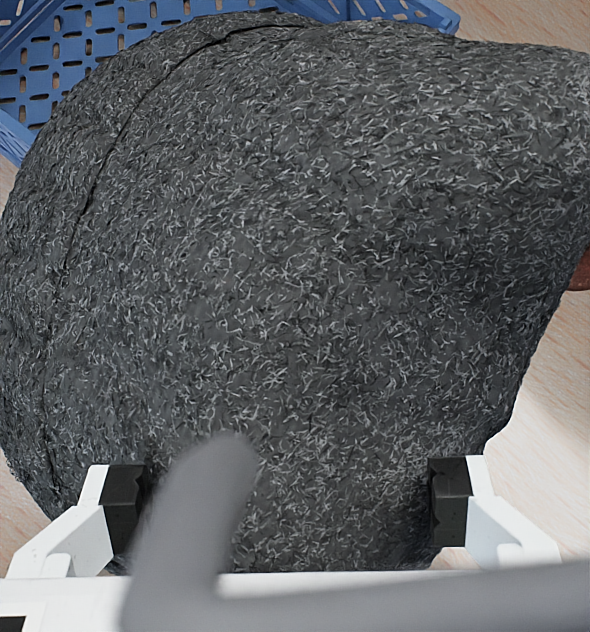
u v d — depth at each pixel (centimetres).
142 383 24.8
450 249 22.5
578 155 21.6
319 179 22.5
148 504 24.3
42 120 75.4
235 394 22.9
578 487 64.3
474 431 25.7
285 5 76.4
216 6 78.5
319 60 24.4
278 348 22.7
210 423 23.1
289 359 22.8
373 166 22.0
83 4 78.5
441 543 23.3
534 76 21.9
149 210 25.4
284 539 22.3
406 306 23.3
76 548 22.2
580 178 21.9
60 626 18.5
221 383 23.0
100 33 78.5
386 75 23.1
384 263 22.6
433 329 23.9
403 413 24.2
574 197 22.3
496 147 21.6
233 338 22.9
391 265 22.7
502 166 21.7
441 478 22.9
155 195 25.5
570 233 23.2
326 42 25.2
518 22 75.8
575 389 66.4
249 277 22.9
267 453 22.6
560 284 24.8
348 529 23.0
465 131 21.6
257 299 22.8
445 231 22.3
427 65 22.8
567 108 21.5
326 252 22.5
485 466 23.2
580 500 64.0
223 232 23.4
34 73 76.8
